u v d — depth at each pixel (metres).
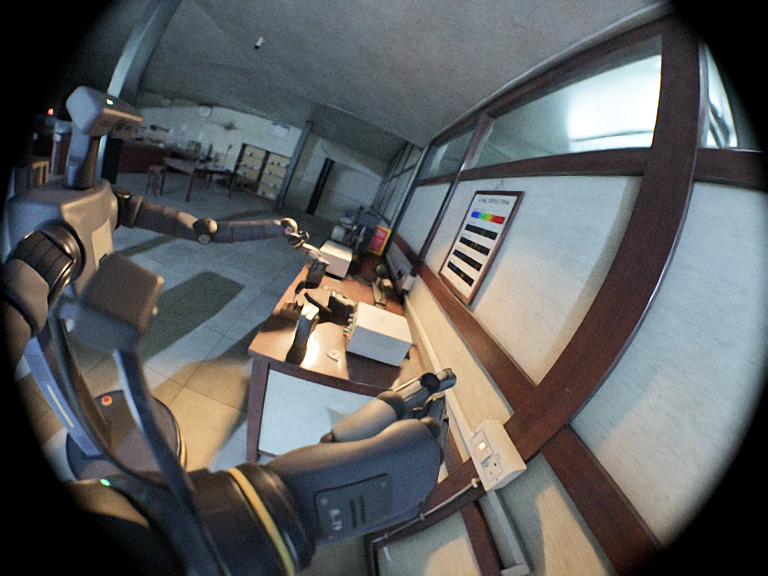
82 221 0.202
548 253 0.542
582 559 0.131
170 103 5.699
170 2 0.598
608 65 0.387
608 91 0.679
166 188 4.037
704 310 0.158
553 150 1.916
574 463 0.256
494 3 0.491
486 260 0.799
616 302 0.310
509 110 1.006
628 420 0.221
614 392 0.268
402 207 2.511
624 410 0.236
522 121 1.464
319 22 1.097
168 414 0.633
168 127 6.063
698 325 0.163
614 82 0.592
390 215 3.267
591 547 0.137
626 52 0.296
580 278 0.426
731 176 0.109
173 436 0.570
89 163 0.198
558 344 0.428
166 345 1.136
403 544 0.504
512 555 0.235
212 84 3.907
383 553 0.548
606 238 0.380
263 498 0.056
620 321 0.291
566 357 0.377
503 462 0.347
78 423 0.233
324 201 8.276
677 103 0.184
